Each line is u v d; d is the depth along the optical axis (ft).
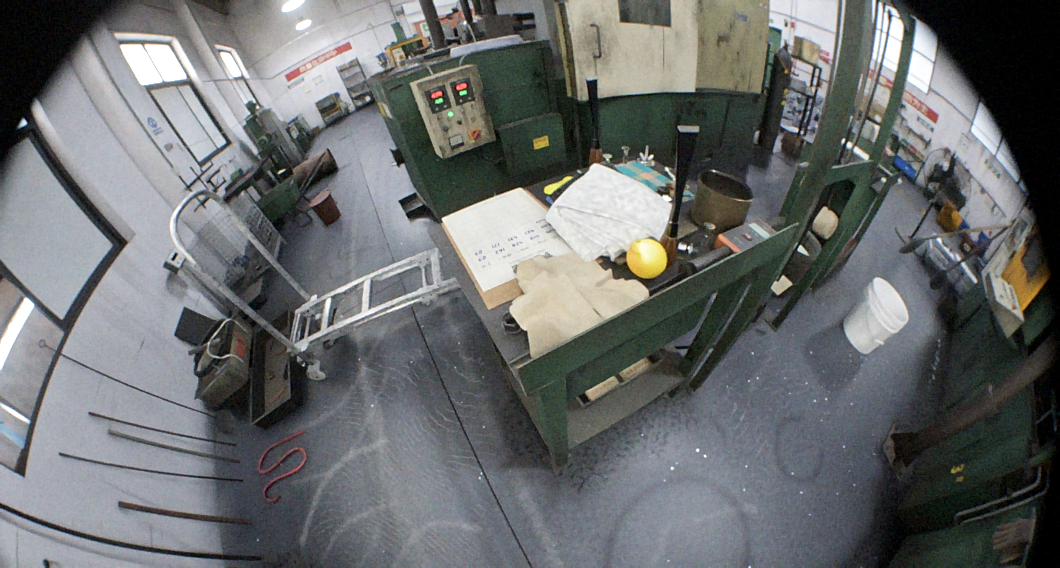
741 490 3.151
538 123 4.493
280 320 5.985
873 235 4.359
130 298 3.370
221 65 5.950
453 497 3.869
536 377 1.329
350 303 5.987
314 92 18.131
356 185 9.274
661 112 4.805
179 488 3.656
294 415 4.991
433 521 3.767
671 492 3.374
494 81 3.742
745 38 2.936
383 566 3.578
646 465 3.589
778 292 2.755
